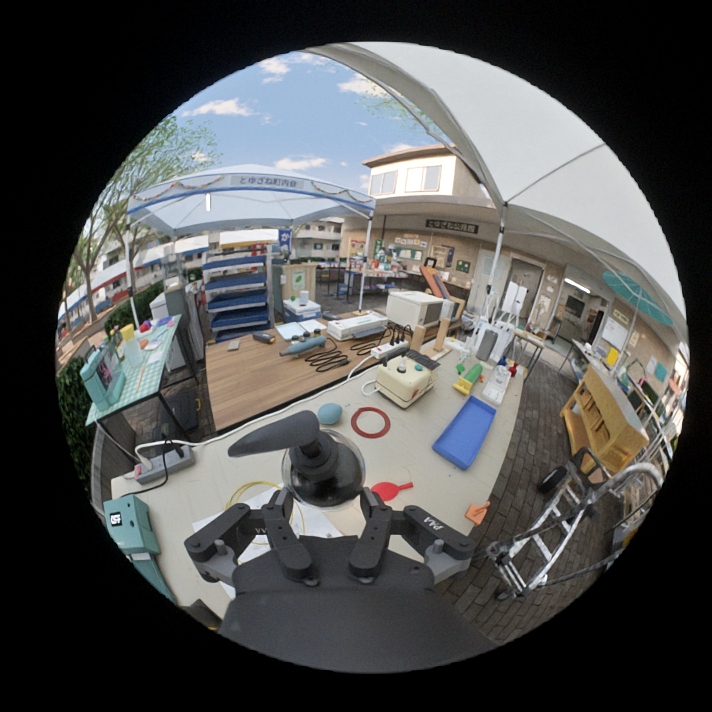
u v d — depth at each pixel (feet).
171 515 0.491
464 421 1.859
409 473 1.328
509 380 2.716
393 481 1.259
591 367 3.797
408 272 19.498
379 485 1.204
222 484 0.931
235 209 8.099
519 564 1.304
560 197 1.979
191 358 4.460
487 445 1.588
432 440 1.635
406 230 19.731
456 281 17.897
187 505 0.646
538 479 3.010
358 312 4.445
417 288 19.577
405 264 21.594
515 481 3.104
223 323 4.642
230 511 0.213
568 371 9.042
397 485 1.231
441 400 2.148
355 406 1.921
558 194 1.948
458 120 1.107
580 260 8.052
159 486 0.604
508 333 6.753
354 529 0.908
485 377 2.710
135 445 1.857
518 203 3.357
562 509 2.020
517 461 3.602
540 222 3.188
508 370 2.873
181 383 4.264
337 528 0.898
